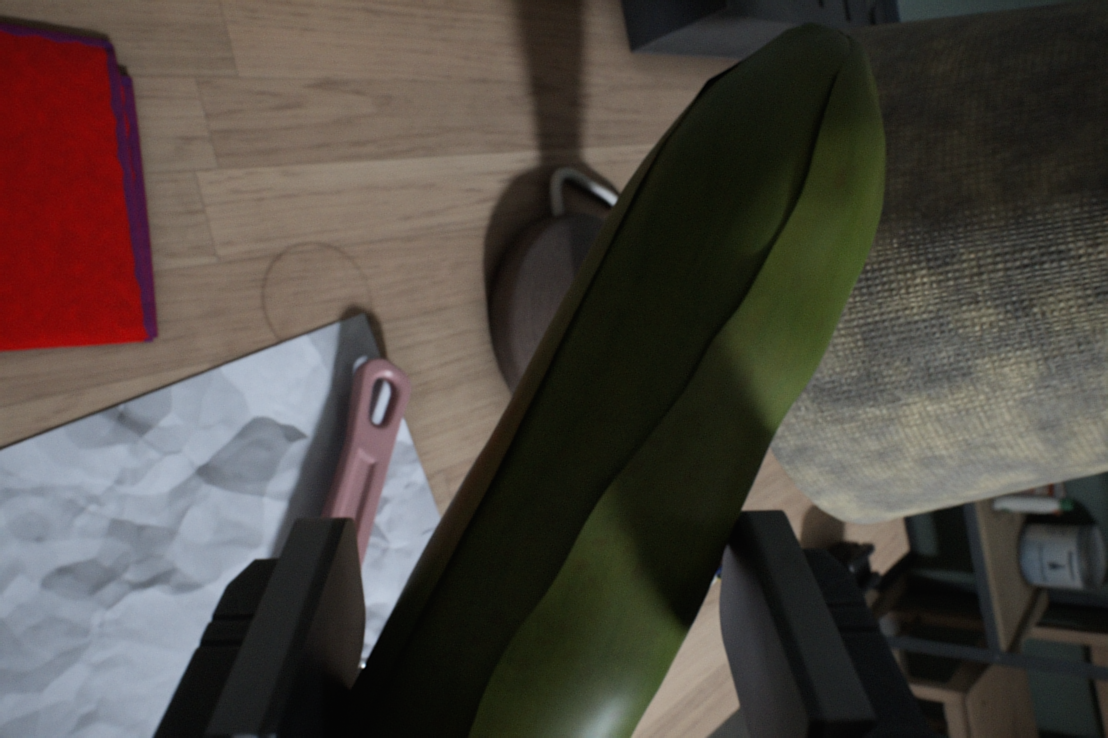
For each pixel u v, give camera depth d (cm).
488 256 49.5
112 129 35.2
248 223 39.4
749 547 10.5
